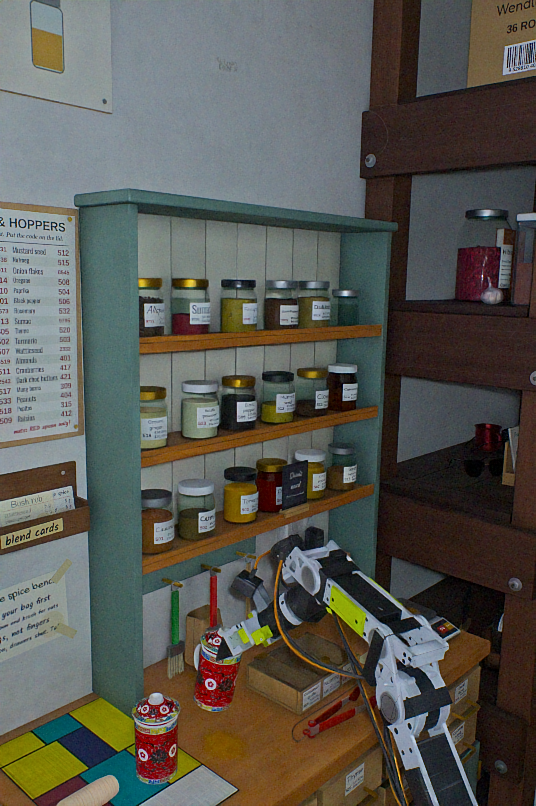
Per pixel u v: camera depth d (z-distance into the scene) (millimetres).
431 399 2354
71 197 1305
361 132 1852
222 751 1308
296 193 1743
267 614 1224
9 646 1335
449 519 1809
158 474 1527
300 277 1774
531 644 1734
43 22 1211
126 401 1282
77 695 1468
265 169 1655
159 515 1411
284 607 1207
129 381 1269
